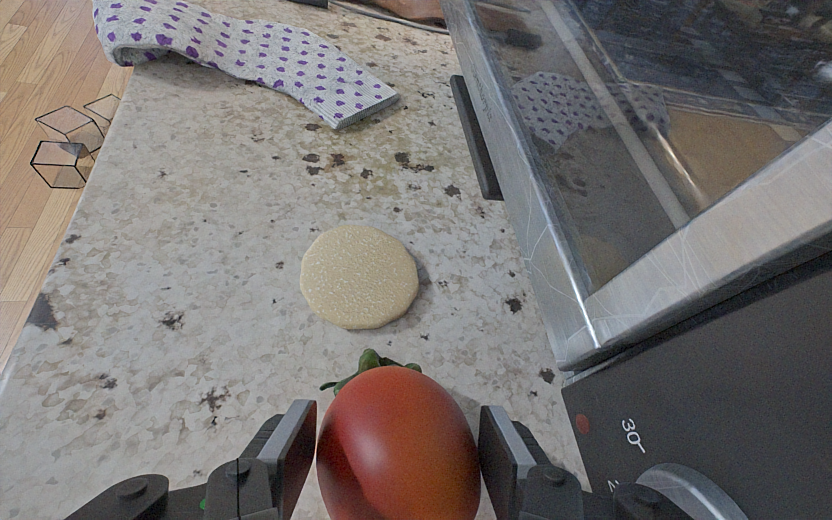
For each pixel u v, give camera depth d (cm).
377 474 10.5
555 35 36.8
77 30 155.6
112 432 14.7
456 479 10.9
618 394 14.1
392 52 34.6
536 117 28.9
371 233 21.8
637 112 17.1
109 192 20.1
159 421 15.2
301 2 35.0
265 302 19.0
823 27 32.4
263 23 30.6
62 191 116.7
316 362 18.0
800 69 25.4
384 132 28.2
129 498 7.4
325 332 18.9
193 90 25.7
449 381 19.2
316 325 19.0
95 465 14.1
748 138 17.9
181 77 26.1
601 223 24.0
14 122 125.6
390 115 29.5
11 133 123.2
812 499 8.8
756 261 8.8
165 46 24.2
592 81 26.3
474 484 11.4
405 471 10.5
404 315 20.5
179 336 17.1
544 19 35.8
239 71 26.8
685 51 40.8
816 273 8.7
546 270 16.6
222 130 24.4
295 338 18.4
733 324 10.3
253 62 27.6
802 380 8.9
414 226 24.1
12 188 113.5
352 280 19.8
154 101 24.3
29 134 124.6
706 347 11.0
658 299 11.2
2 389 14.7
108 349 16.2
